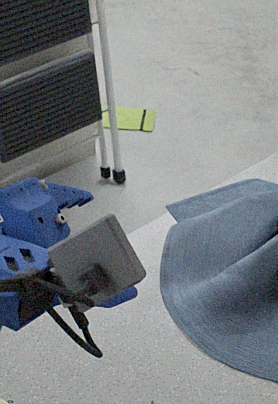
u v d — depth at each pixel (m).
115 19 3.152
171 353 0.767
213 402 0.726
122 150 2.512
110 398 0.727
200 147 2.534
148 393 0.732
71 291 0.377
